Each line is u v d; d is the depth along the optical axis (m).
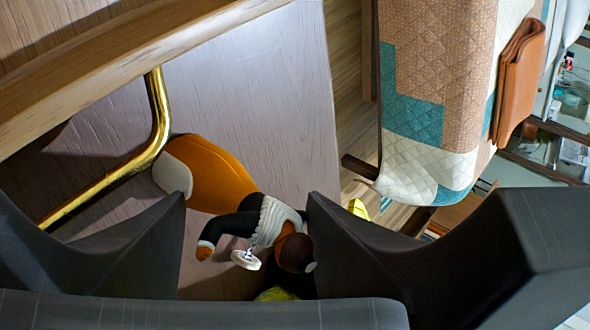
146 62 0.108
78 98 0.097
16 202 0.121
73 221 0.142
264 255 0.243
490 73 1.356
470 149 1.529
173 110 0.158
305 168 0.239
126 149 0.148
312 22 0.195
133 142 0.150
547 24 1.944
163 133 0.122
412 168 1.724
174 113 0.158
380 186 1.746
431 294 0.059
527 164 3.432
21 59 0.101
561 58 2.584
